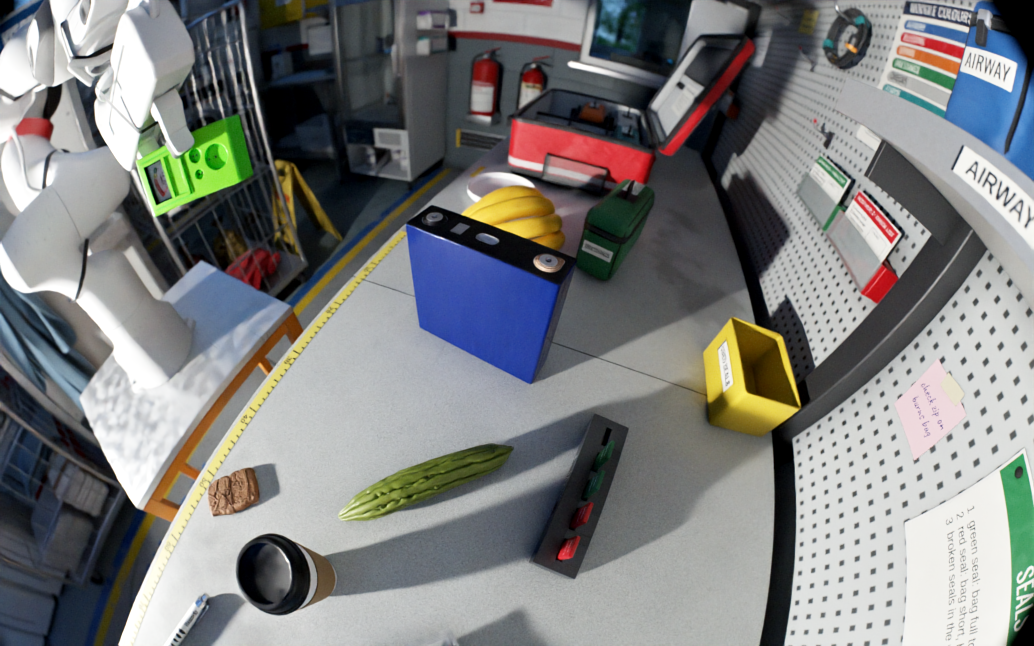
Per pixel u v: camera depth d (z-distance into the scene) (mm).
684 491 345
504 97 2162
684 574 283
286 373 397
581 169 713
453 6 1694
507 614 258
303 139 2378
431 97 2098
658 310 530
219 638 184
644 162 653
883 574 139
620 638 243
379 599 254
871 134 265
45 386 444
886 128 100
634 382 437
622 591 275
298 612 229
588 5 1485
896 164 135
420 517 312
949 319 147
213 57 1713
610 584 280
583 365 448
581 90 1950
